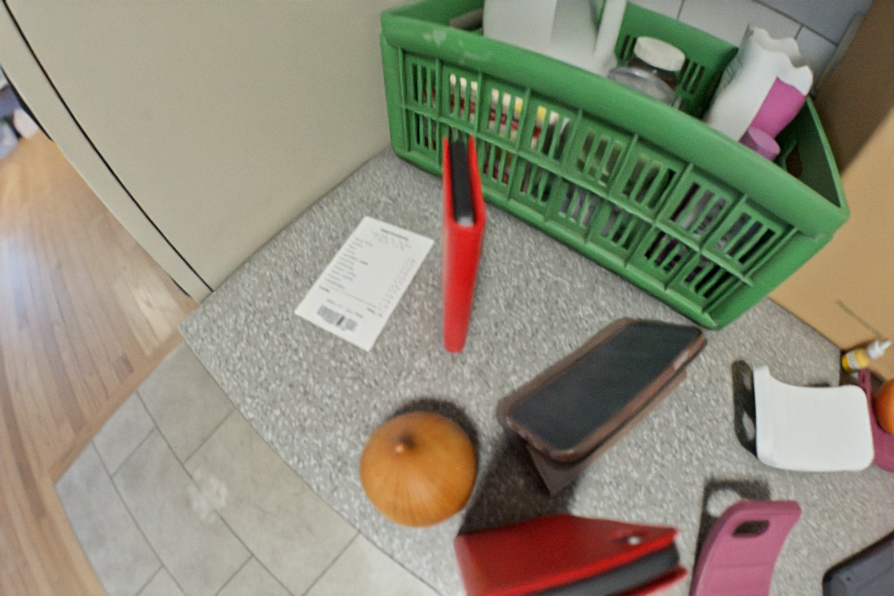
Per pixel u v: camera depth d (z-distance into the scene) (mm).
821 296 253
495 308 301
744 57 224
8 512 706
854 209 188
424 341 284
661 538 86
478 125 297
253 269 323
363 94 346
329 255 332
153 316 1281
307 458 230
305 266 325
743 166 172
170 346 1209
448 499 172
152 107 184
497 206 362
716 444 226
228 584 763
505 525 206
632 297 306
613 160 275
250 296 306
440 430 194
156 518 846
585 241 307
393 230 348
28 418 955
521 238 344
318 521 906
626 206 256
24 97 111
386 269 322
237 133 253
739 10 292
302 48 257
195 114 214
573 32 340
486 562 116
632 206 258
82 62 130
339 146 360
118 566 722
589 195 279
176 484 922
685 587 168
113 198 191
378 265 324
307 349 279
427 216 359
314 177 355
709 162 187
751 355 268
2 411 944
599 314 297
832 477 191
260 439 1039
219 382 259
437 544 200
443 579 186
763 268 204
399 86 320
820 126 207
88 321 1250
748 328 284
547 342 283
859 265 207
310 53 266
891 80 131
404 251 333
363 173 397
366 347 280
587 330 288
